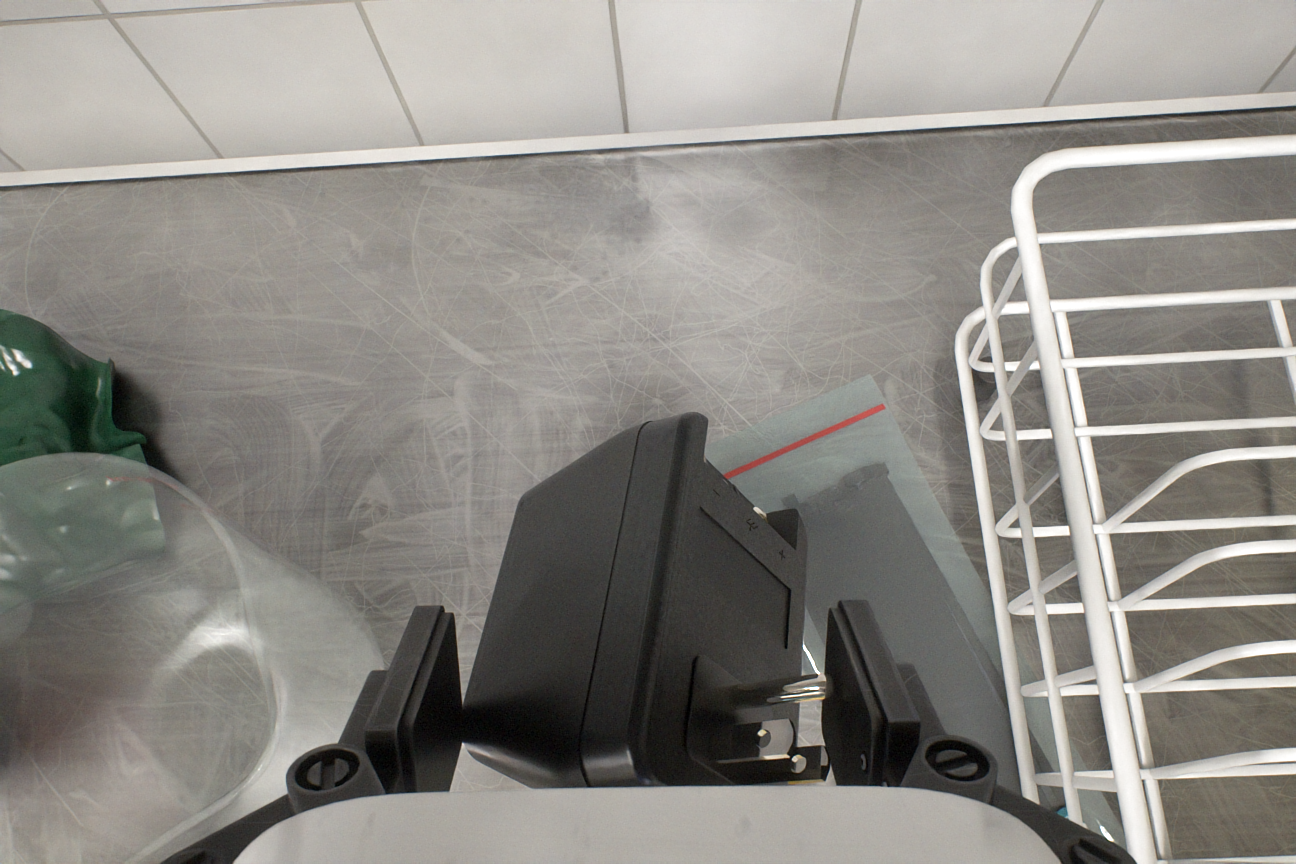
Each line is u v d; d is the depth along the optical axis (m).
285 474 0.422
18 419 0.396
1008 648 0.358
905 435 0.413
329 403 0.432
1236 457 0.303
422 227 0.459
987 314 0.349
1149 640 0.380
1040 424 0.412
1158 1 0.393
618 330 0.436
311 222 0.463
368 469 0.420
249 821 0.141
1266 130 0.453
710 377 0.426
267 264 0.457
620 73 0.422
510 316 0.441
